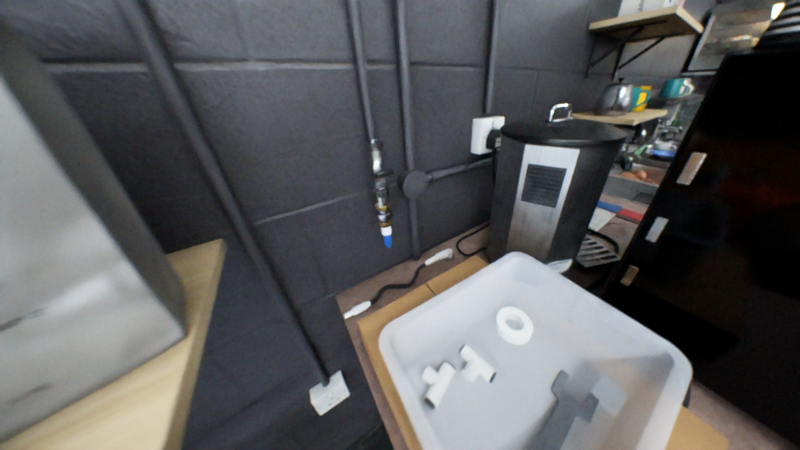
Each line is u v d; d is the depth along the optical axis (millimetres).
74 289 133
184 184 278
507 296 391
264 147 313
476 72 479
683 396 272
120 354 153
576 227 396
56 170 115
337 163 383
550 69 626
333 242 437
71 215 122
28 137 106
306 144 344
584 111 853
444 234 631
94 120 218
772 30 190
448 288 414
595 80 811
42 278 122
